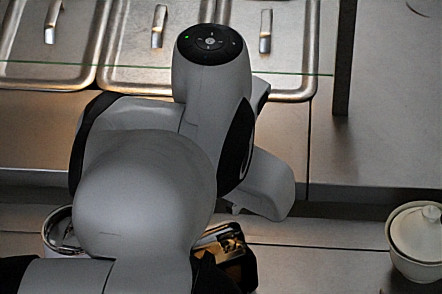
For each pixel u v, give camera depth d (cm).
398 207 175.5
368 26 208.7
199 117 127.4
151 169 96.3
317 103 194.9
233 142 127.4
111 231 95.2
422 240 169.1
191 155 103.3
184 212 96.8
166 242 95.4
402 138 189.0
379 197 183.3
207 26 131.3
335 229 183.1
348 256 179.3
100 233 95.4
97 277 91.9
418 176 183.1
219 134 127.0
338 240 181.5
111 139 109.0
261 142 188.5
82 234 96.7
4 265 93.7
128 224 94.9
